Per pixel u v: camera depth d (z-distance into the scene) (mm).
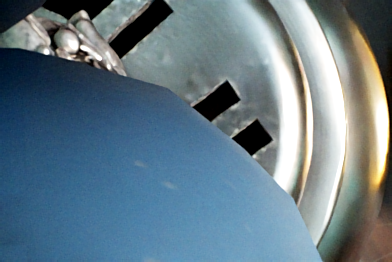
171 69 140
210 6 140
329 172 153
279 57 139
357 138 178
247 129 212
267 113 138
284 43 141
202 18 140
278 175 138
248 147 211
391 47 248
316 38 154
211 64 140
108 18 141
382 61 248
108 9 141
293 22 155
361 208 181
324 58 154
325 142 153
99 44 137
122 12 141
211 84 139
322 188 153
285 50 140
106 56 136
